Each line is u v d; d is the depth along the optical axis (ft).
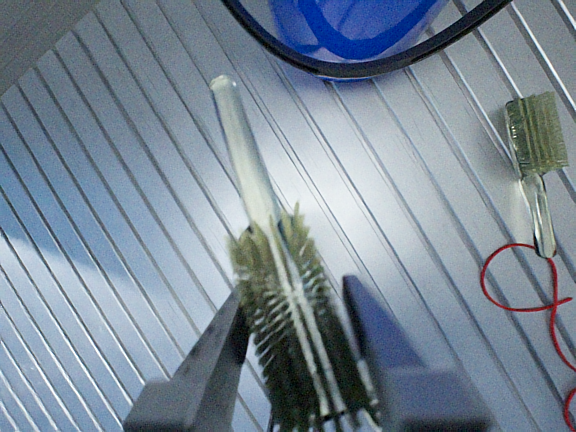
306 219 1.005
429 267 0.957
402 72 0.904
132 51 1.037
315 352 0.273
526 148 0.775
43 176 1.166
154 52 1.065
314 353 0.275
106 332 1.189
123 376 1.201
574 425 0.964
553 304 0.892
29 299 1.236
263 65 0.970
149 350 1.169
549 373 0.934
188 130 1.037
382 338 0.212
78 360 1.231
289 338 0.281
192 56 1.044
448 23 0.868
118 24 1.035
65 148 1.125
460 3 0.865
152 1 1.005
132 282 1.143
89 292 1.200
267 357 0.288
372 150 0.959
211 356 0.222
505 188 0.894
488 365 0.961
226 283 1.082
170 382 0.188
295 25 0.703
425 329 0.981
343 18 0.593
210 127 1.023
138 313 1.154
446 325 0.969
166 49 1.017
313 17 0.626
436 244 0.945
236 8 0.606
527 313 0.923
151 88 1.041
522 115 0.770
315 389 0.299
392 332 0.217
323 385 0.268
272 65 0.969
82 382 1.240
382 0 0.526
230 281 1.117
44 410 1.298
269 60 0.969
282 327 0.330
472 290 0.943
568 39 0.822
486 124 0.898
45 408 1.305
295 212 0.326
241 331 0.278
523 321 0.928
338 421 0.252
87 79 1.078
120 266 1.143
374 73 0.757
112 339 1.189
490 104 0.875
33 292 1.228
